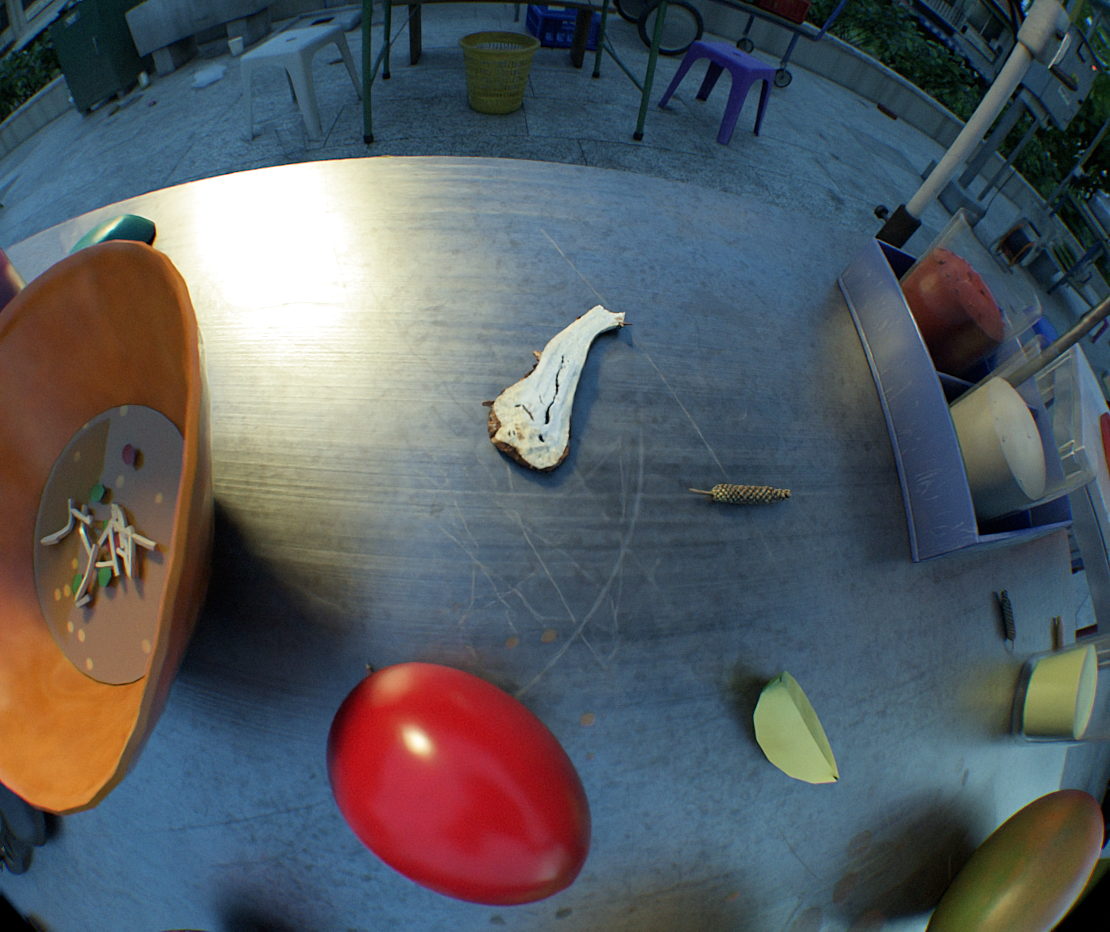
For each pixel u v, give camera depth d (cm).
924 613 12.9
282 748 9.1
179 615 5.1
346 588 11.4
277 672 10.0
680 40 155.7
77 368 9.2
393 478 13.0
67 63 80.4
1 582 5.9
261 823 7.7
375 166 19.2
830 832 9.0
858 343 18.3
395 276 16.2
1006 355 18.3
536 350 15.5
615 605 12.2
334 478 12.7
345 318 15.1
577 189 19.8
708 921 7.5
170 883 5.1
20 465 7.8
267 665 10.1
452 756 6.0
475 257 17.0
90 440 9.9
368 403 13.9
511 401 14.1
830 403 16.4
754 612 12.5
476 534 12.6
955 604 13.2
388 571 11.8
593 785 9.9
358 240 16.8
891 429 16.1
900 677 11.7
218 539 11.3
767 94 115.9
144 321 9.0
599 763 10.2
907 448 15.0
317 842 7.9
